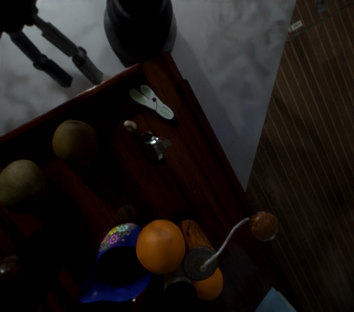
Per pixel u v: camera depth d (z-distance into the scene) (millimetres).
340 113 1339
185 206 455
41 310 415
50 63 239
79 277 433
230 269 491
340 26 1271
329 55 1281
